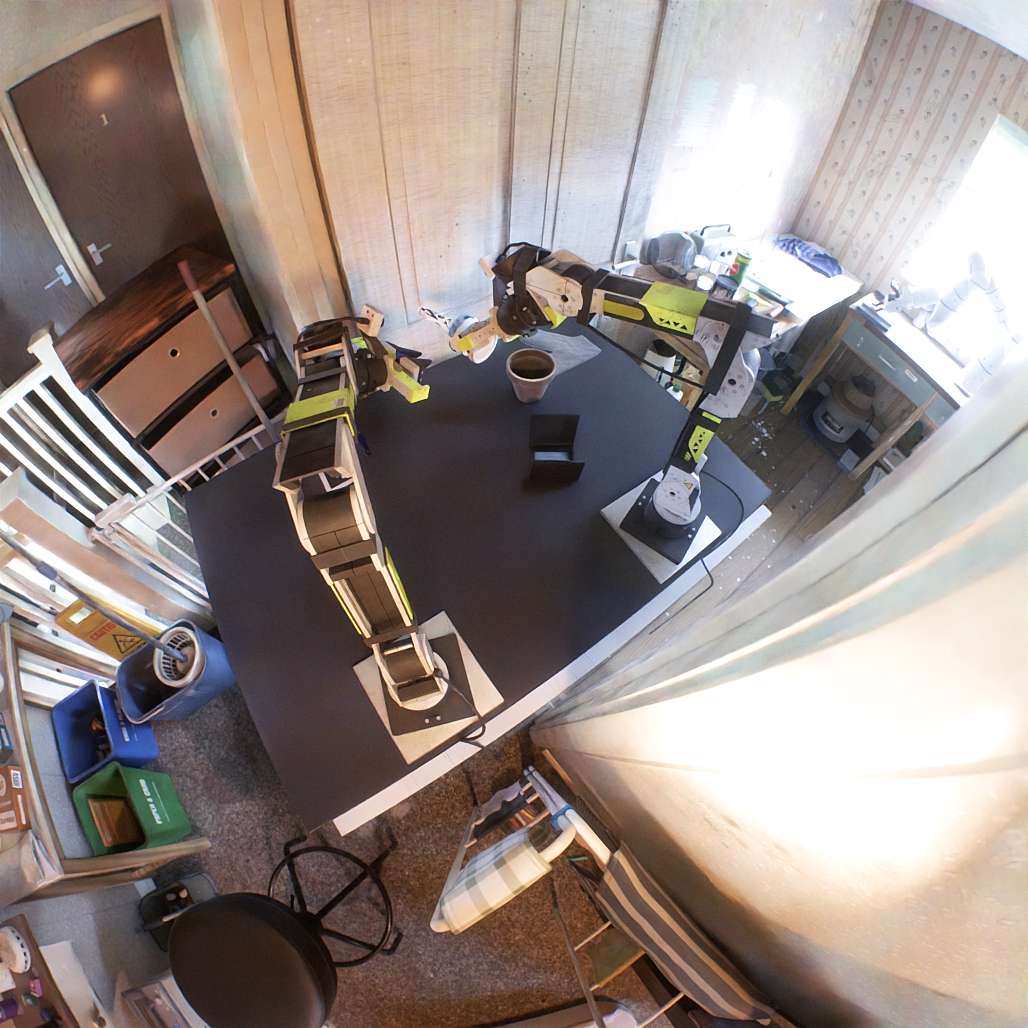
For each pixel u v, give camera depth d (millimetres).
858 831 148
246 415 1289
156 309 831
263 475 860
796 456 2161
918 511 105
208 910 501
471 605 756
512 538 826
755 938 454
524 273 524
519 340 1116
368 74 469
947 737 76
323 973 509
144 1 540
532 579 788
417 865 1175
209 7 256
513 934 1075
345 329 513
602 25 551
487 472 897
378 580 479
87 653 1106
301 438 369
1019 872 63
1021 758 56
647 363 536
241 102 413
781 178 1579
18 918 284
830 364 2258
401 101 541
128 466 1855
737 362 470
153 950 710
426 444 923
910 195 1341
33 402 1507
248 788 1229
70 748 963
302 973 473
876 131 1261
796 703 136
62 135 767
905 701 89
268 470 867
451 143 658
